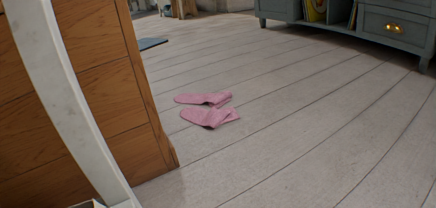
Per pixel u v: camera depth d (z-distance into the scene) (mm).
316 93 720
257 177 459
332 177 421
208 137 600
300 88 764
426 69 725
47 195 371
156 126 437
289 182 433
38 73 184
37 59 178
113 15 311
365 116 571
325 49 1099
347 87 727
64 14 272
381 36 843
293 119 615
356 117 575
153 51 1476
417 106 562
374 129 518
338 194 382
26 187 340
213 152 547
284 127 590
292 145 526
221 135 600
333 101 663
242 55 1143
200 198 432
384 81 729
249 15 2309
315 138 533
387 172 393
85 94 341
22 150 313
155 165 478
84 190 412
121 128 401
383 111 575
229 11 2643
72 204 410
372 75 783
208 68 1041
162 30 2181
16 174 320
